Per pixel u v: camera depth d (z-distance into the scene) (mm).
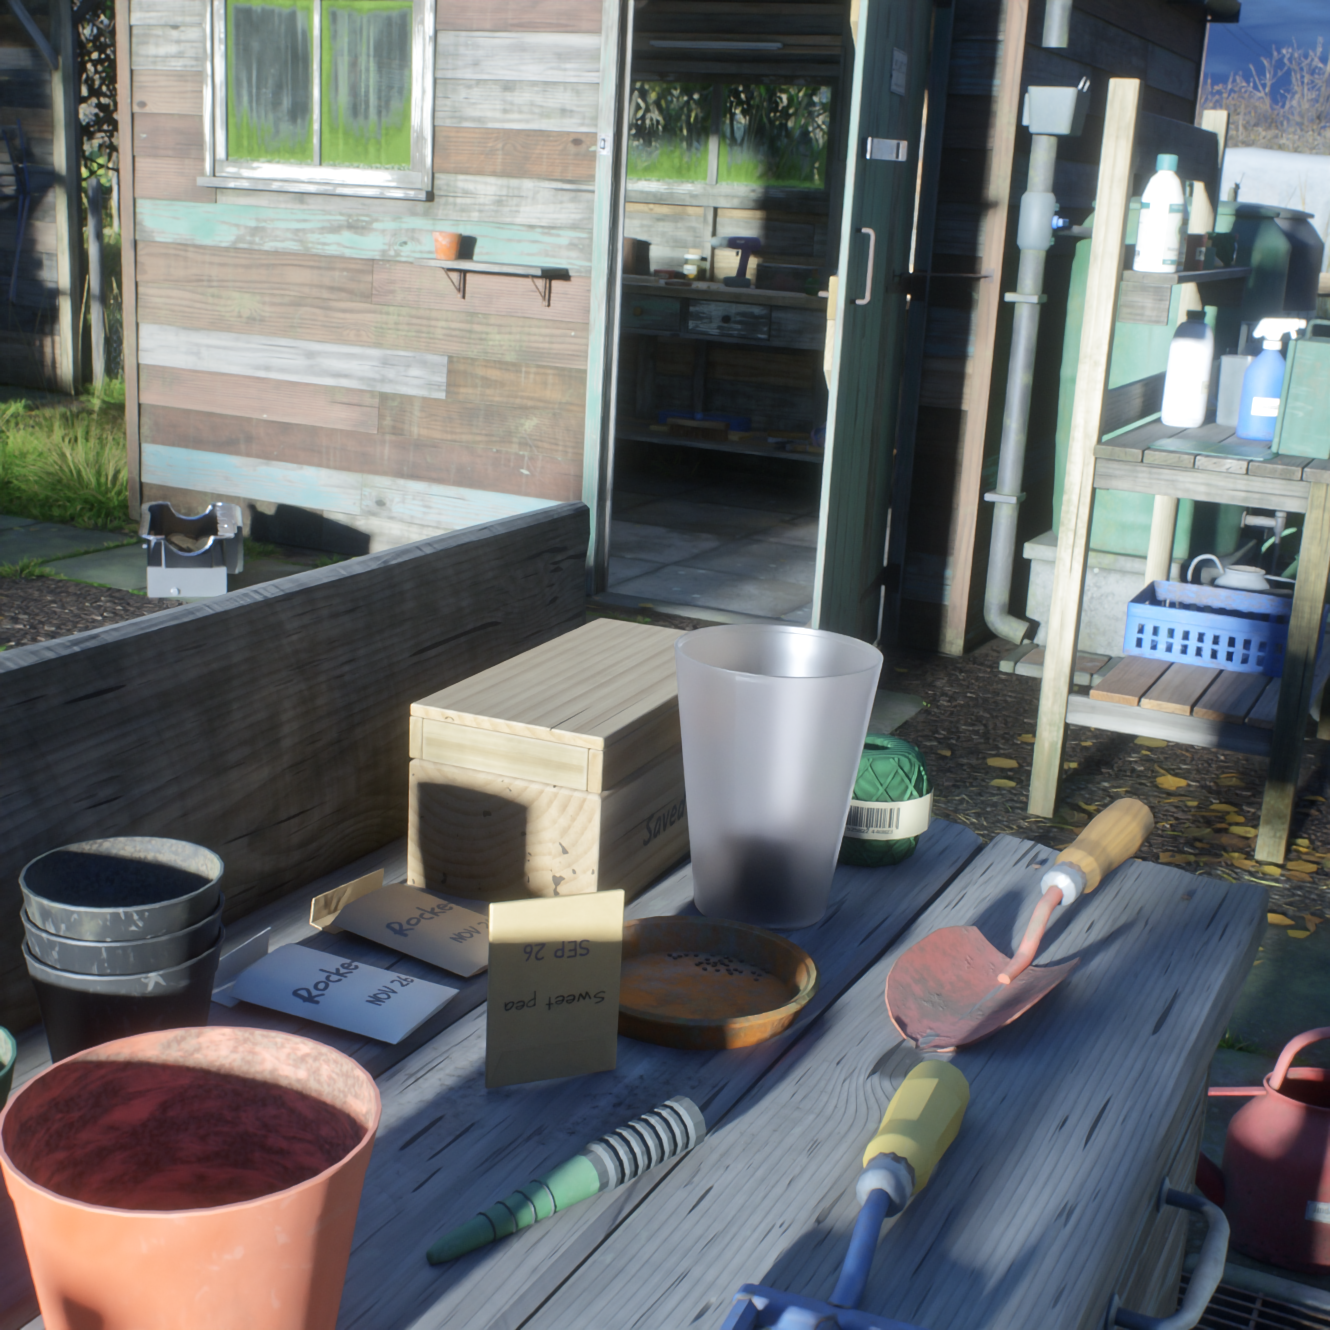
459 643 1218
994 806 3813
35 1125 645
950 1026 970
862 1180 760
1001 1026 938
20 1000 895
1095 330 3510
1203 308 4380
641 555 6160
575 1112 857
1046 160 4704
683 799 1181
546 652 1223
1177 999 1019
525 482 5529
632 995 975
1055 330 5408
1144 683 3752
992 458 5029
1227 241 4109
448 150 5402
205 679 983
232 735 1012
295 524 5956
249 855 1044
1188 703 3617
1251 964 1136
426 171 5434
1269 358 3718
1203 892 1184
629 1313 708
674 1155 816
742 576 5918
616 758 1065
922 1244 765
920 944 1017
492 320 5464
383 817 1169
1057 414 5603
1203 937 1106
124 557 5694
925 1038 953
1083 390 3545
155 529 5643
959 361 4855
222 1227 576
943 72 4690
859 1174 816
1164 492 3532
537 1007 870
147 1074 685
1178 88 6413
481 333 5487
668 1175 824
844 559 4418
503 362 5479
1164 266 3540
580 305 5316
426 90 5375
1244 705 3626
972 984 1019
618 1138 795
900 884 1165
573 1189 772
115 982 798
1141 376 4823
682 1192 795
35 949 810
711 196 7553
